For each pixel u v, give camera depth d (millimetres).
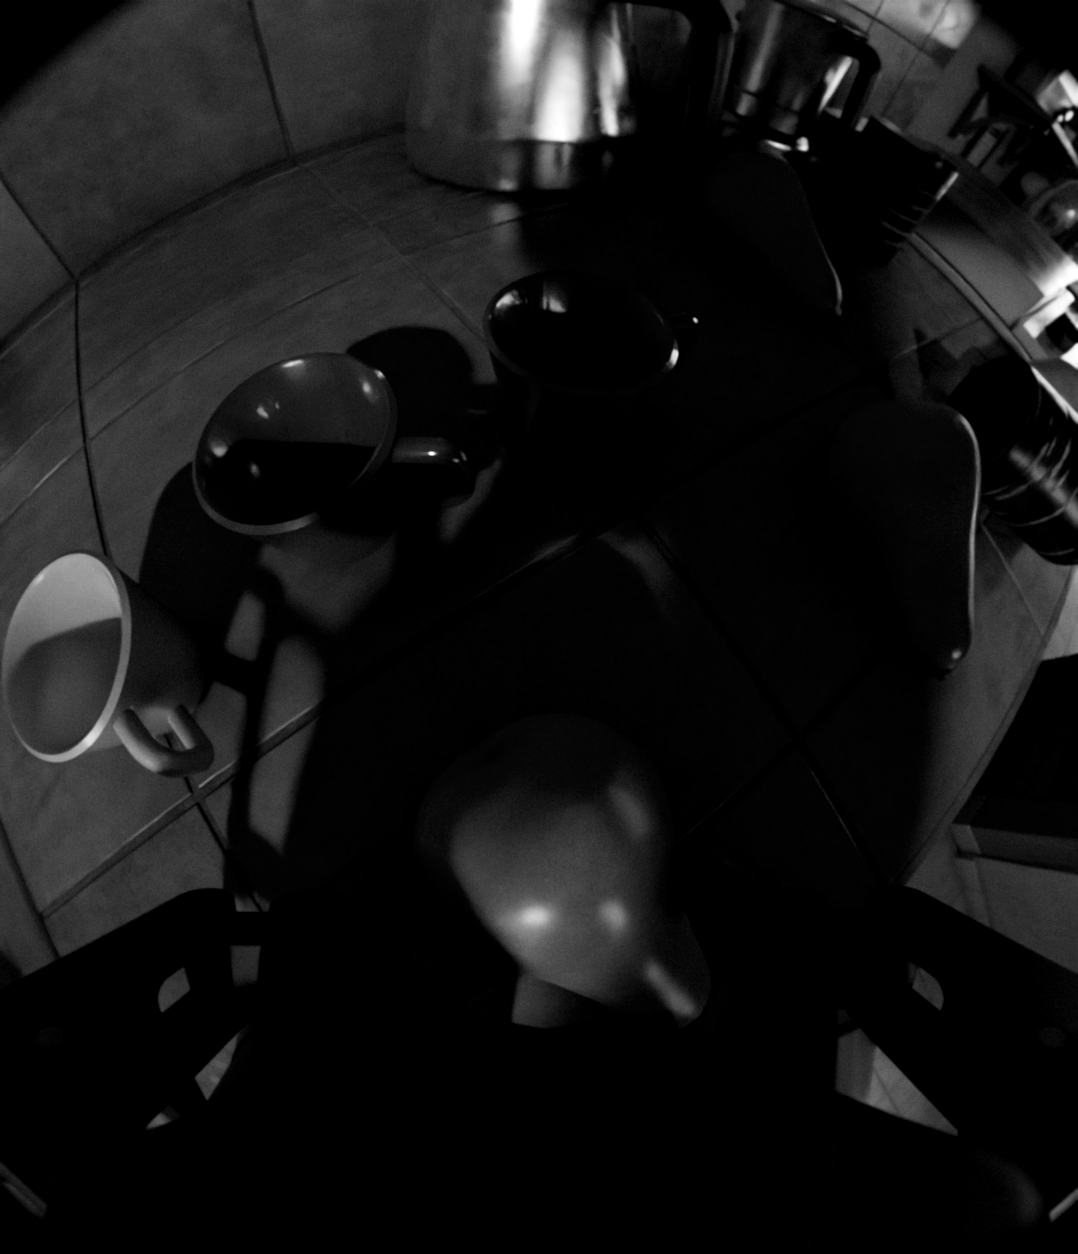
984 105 315
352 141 225
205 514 152
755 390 189
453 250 194
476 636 153
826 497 180
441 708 147
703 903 89
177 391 163
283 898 65
